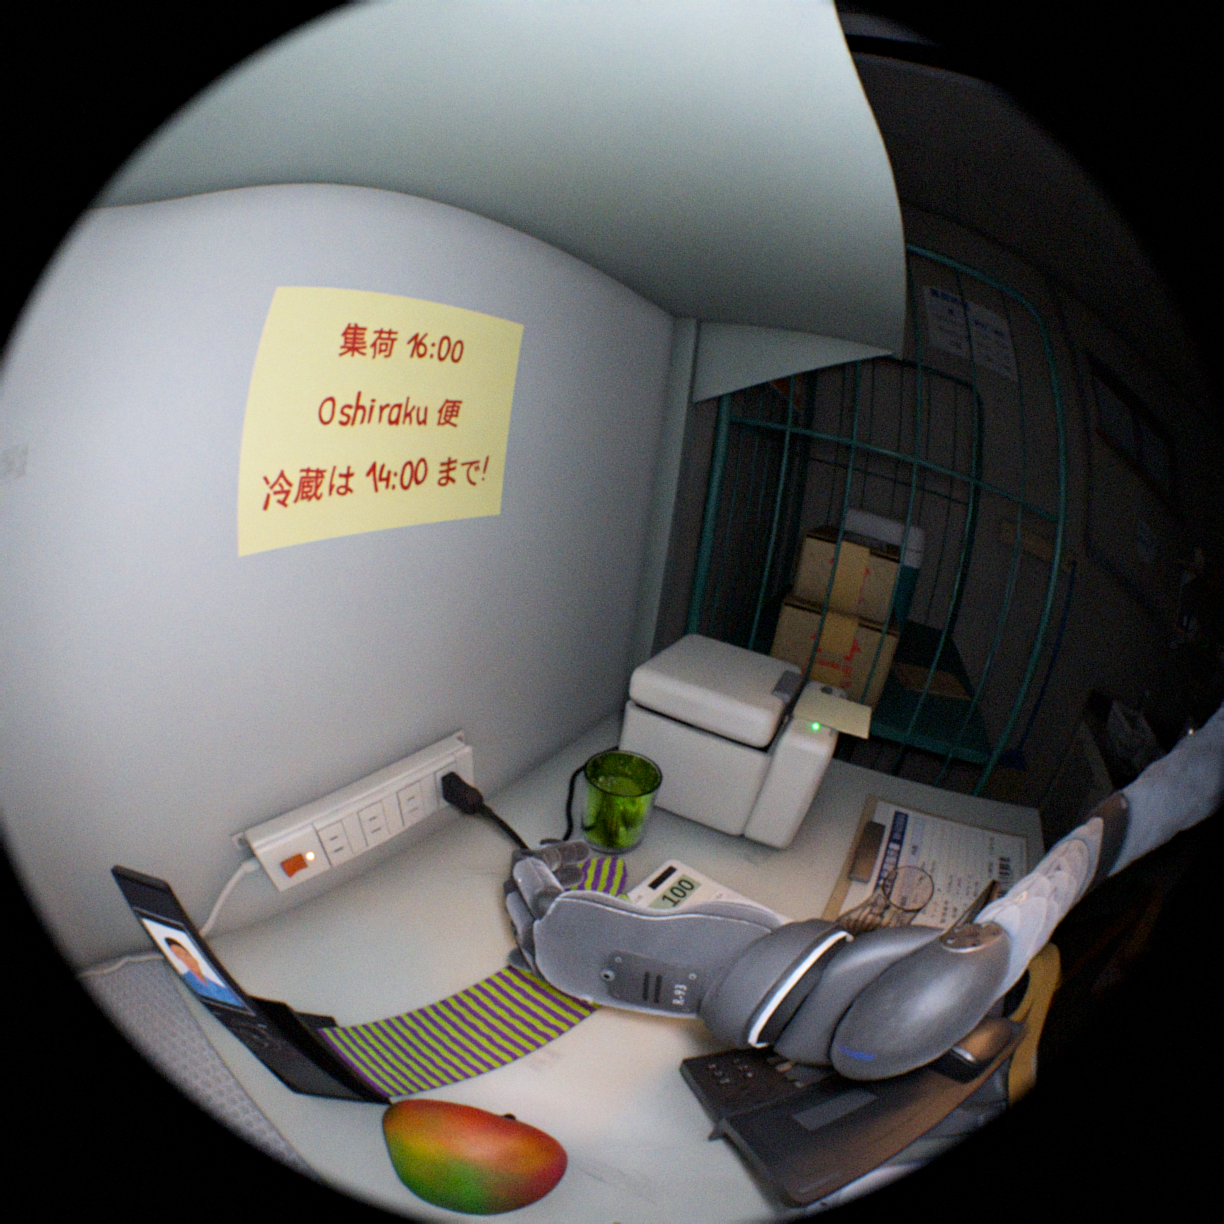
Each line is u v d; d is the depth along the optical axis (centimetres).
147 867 9.7
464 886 32.8
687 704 42.0
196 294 9.3
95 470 7.5
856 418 52.9
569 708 53.5
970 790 112.4
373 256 18.9
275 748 23.0
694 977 12.2
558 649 48.5
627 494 52.0
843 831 42.4
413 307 23.3
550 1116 10.0
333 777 27.6
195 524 15.9
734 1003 9.7
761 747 41.9
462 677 37.5
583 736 58.1
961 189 36.2
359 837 27.1
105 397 6.1
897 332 32.4
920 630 107.8
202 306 10.4
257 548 20.0
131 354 6.8
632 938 14.3
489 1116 7.0
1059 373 62.8
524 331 32.2
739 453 72.1
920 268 86.8
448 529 32.4
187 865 14.2
